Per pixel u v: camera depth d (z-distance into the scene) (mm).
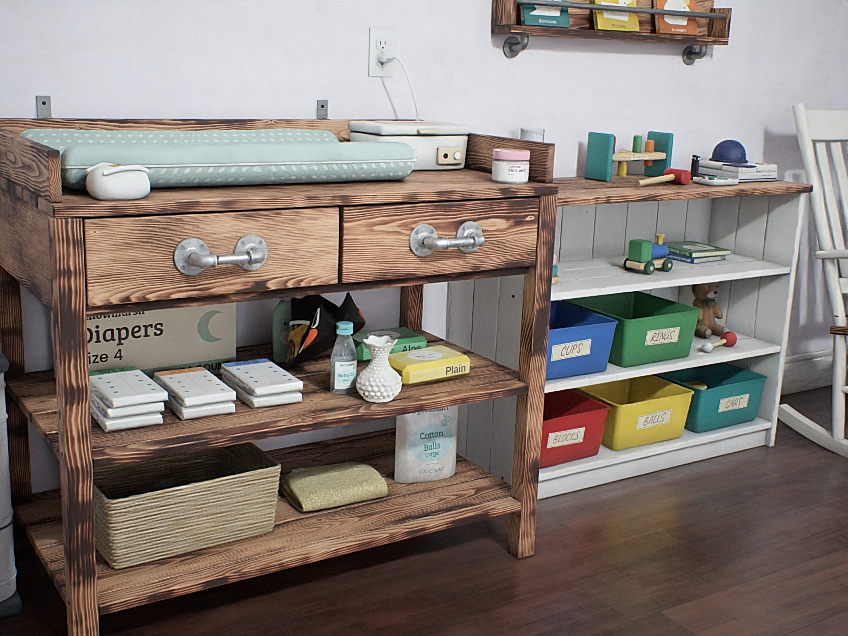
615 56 2934
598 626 2111
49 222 1684
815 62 3394
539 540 2480
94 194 1716
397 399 2154
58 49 2134
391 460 2567
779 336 3088
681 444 2941
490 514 2307
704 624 2135
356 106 2529
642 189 2702
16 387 2137
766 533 2567
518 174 2182
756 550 2474
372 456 2590
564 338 2637
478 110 2724
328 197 1911
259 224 1853
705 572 2355
